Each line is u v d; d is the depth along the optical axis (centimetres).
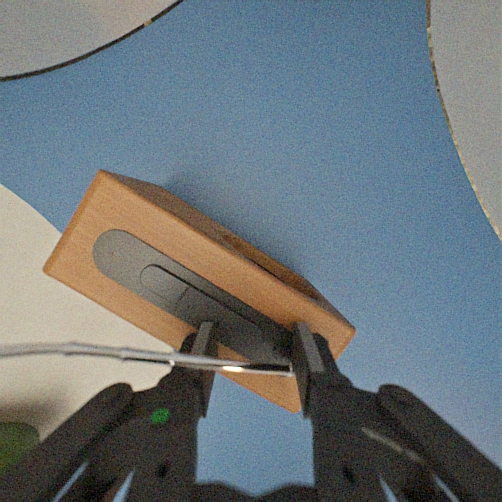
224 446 25.3
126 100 20.7
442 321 24.8
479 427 26.1
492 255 24.1
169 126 21.2
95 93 20.5
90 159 21.1
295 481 26.1
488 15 19.1
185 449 6.0
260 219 22.6
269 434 25.4
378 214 23.1
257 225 22.6
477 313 24.8
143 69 20.5
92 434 7.0
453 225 23.6
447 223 23.5
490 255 24.1
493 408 25.9
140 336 23.3
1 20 17.9
